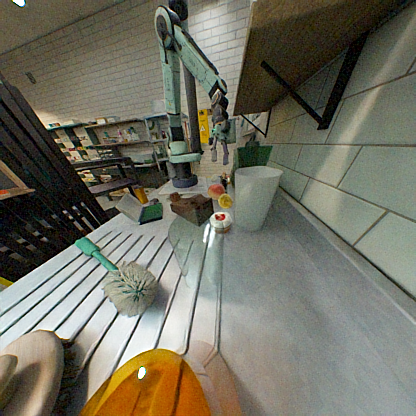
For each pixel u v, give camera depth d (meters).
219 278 0.199
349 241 0.174
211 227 0.330
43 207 0.877
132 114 2.100
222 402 0.106
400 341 0.107
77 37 1.683
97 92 2.018
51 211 0.917
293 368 0.119
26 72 2.059
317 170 0.239
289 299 0.170
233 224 0.334
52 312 0.177
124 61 1.722
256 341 0.137
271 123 0.501
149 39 1.551
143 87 1.848
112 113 2.160
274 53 0.183
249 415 0.100
